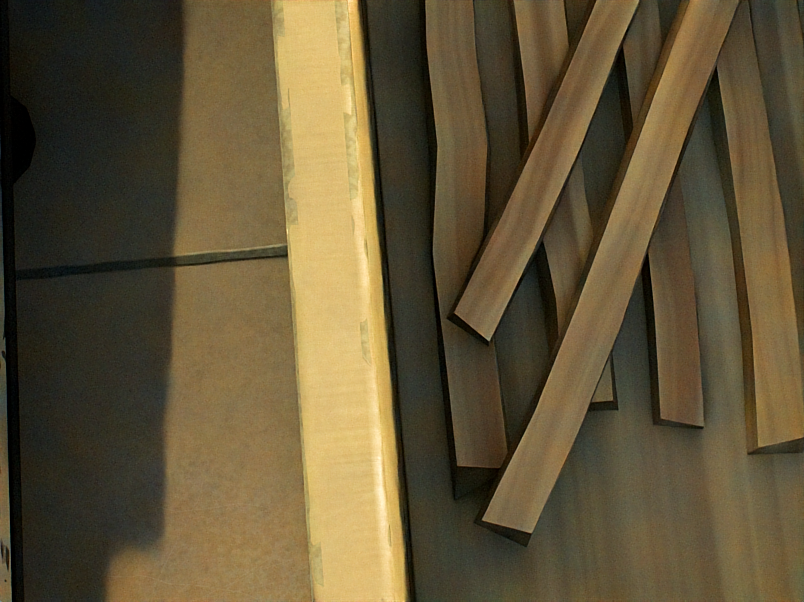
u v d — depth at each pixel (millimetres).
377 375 473
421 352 652
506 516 607
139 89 952
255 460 901
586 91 651
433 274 655
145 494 895
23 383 909
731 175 659
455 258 646
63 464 898
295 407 908
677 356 640
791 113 680
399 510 550
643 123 647
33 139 931
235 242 931
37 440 901
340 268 478
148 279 924
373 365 472
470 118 660
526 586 631
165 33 960
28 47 957
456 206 651
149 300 921
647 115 647
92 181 938
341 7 498
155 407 907
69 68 954
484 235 654
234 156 943
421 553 633
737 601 631
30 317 918
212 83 953
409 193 668
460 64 667
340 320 474
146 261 927
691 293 646
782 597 632
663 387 638
